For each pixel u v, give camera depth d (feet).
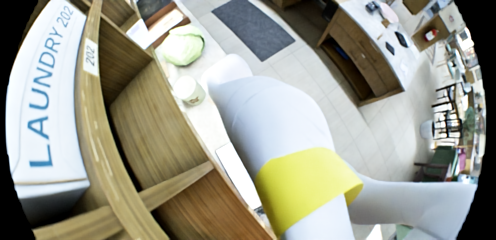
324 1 4.974
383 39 2.498
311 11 5.360
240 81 0.545
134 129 0.692
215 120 2.074
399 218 0.202
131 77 0.710
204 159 0.651
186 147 0.662
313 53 5.126
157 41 2.167
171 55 1.779
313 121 0.319
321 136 0.302
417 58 2.348
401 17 5.086
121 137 0.695
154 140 0.677
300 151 0.263
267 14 5.449
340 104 4.860
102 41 0.383
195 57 1.967
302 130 0.294
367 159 4.550
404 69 2.326
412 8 4.431
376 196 0.325
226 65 0.968
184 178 0.377
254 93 0.419
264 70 5.165
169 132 0.675
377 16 2.584
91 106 0.177
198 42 1.877
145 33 0.753
